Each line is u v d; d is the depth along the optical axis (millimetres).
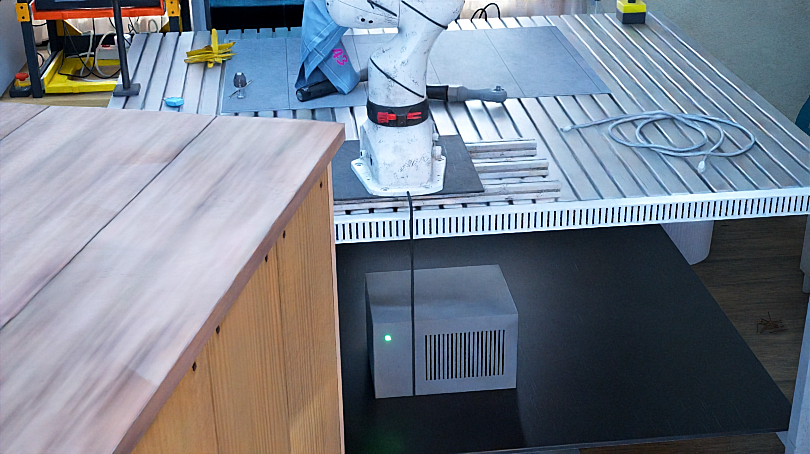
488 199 2165
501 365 2659
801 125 4276
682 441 2880
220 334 989
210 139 1260
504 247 3359
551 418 2579
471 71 2889
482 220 2139
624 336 2896
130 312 913
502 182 2174
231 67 2946
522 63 2944
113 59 3784
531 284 3151
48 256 1006
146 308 919
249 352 1072
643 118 2559
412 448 2485
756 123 2533
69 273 977
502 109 2633
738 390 2670
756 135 2462
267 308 1117
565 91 2739
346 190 2135
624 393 2665
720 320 2961
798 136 2454
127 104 2699
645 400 2638
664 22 3279
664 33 3177
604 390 2677
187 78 2909
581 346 2855
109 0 3441
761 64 4260
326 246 1324
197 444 954
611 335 2901
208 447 980
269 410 1149
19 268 986
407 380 2647
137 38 3202
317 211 1274
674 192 2196
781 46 4236
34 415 786
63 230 1053
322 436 1371
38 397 806
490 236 3426
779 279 3646
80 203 1107
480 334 2616
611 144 2428
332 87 2726
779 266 3726
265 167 1183
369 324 2704
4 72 3561
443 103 2711
